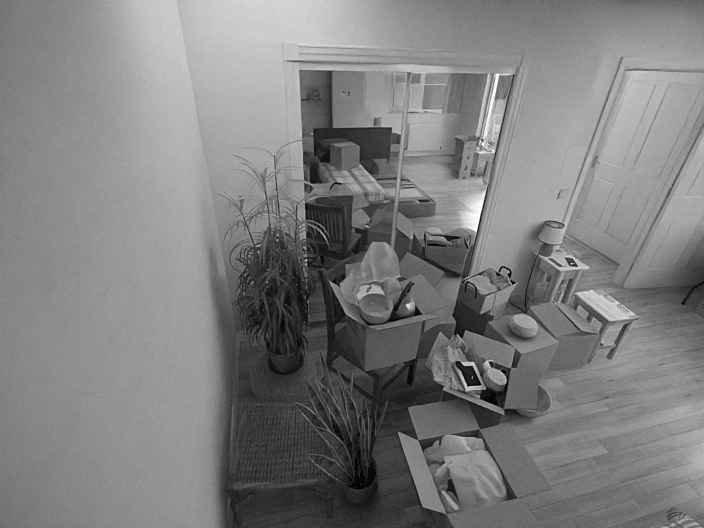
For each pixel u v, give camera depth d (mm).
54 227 573
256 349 2842
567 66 2436
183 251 1402
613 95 2621
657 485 2021
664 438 2274
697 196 3253
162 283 1098
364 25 2022
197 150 1936
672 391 2601
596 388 2604
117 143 860
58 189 595
